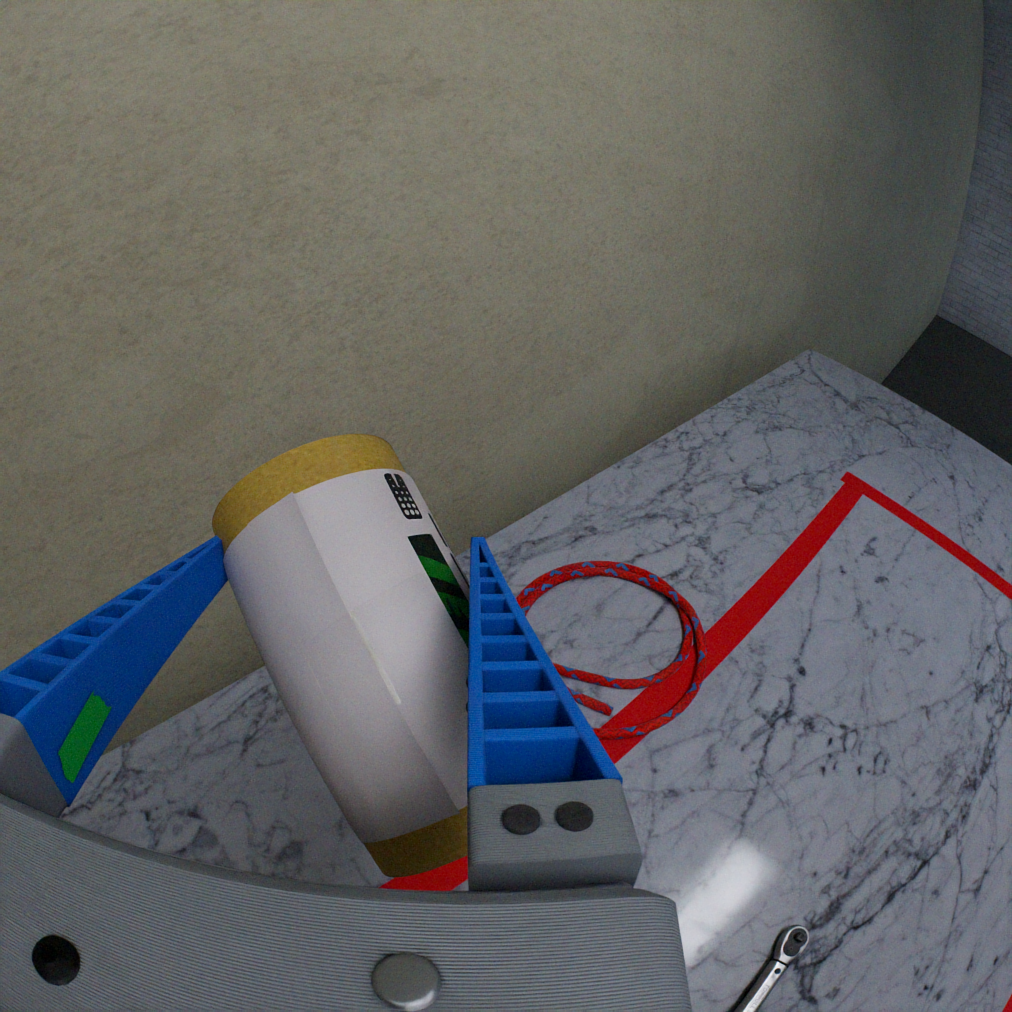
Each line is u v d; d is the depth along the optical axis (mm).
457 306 481
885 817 346
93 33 154
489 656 96
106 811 348
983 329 3465
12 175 175
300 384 416
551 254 520
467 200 421
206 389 360
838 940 271
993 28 1655
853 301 1383
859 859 323
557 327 586
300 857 350
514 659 97
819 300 1145
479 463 621
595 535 627
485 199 432
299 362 404
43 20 121
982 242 3075
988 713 400
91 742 73
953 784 352
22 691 64
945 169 1811
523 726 80
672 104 498
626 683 470
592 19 369
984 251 3101
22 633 319
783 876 326
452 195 409
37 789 55
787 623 522
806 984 249
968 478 716
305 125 296
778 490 688
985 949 209
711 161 599
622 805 57
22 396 254
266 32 232
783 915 300
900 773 376
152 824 349
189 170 262
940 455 764
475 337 516
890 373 2692
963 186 2604
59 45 143
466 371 532
